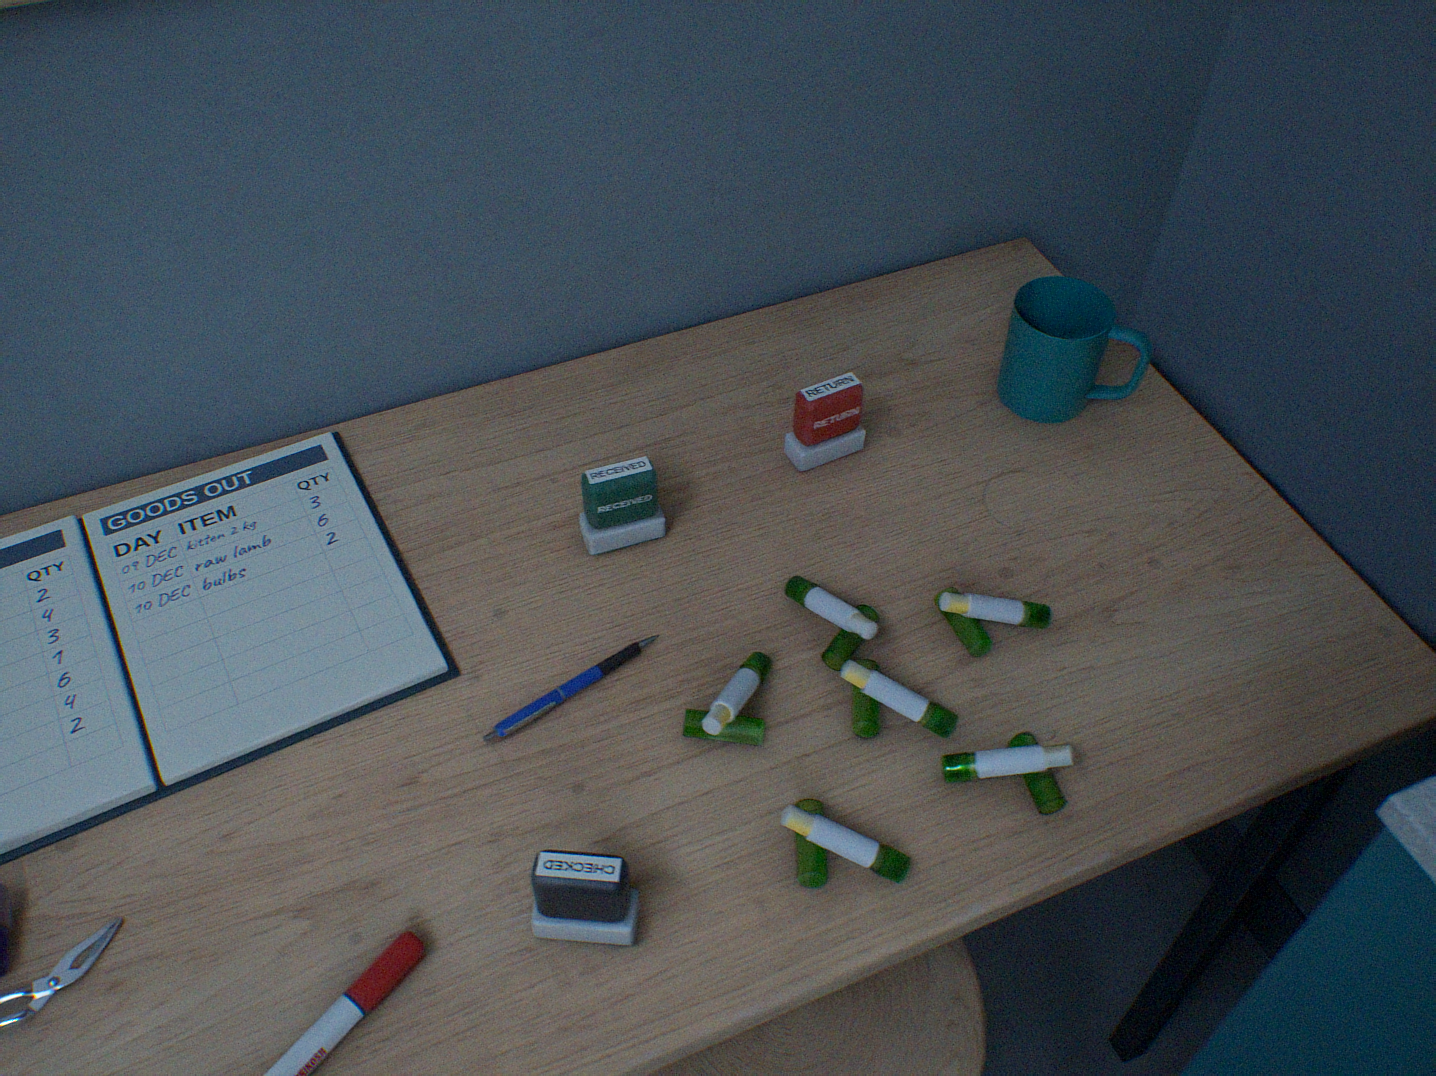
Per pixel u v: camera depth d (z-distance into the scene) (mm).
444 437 1039
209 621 900
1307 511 1261
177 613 904
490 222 994
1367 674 897
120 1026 726
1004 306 1159
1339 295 1142
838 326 1137
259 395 1019
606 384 1083
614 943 757
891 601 934
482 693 877
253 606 909
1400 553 1166
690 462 1024
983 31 1058
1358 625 926
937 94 1085
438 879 787
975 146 1145
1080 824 818
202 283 930
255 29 820
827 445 1009
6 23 759
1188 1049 1469
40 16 764
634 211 1042
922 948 777
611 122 975
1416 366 1088
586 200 1016
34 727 838
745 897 782
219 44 818
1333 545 1242
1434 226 1030
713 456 1029
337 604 911
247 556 939
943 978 1038
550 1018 732
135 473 1023
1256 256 1221
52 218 852
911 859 800
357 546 947
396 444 1033
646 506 940
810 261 1161
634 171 1015
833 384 983
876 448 1037
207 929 764
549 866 717
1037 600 937
